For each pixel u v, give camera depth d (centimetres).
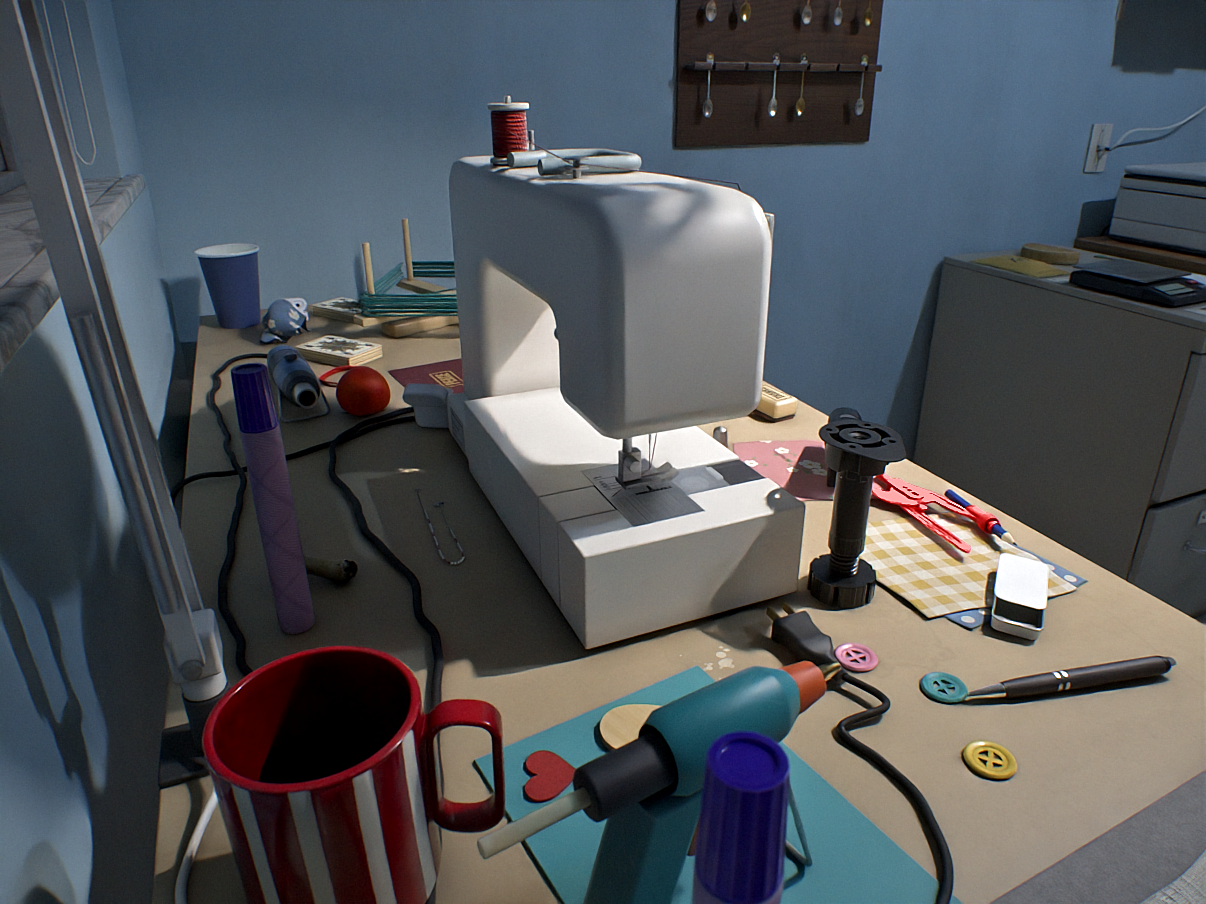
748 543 53.9
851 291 186.5
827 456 54.2
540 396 73.8
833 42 160.9
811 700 34.6
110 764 49.0
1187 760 43.4
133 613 63.3
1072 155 198.7
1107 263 164.0
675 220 45.4
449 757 44.3
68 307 32.5
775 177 167.9
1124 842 37.3
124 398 34.6
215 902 36.1
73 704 44.0
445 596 58.3
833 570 57.7
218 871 37.6
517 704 48.1
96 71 92.8
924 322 199.0
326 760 38.3
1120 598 57.3
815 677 34.9
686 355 47.8
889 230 184.5
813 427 86.3
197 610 43.2
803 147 167.9
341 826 30.1
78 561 50.4
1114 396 157.4
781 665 51.2
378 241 141.4
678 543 51.5
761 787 18.8
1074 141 197.3
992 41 177.0
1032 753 44.1
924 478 75.1
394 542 65.1
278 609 53.5
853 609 56.5
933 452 205.1
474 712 33.4
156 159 123.7
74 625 47.0
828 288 183.6
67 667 44.2
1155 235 189.6
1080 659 51.3
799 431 85.3
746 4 148.9
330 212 136.5
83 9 90.2
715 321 47.8
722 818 19.2
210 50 121.3
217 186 128.4
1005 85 182.8
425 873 34.5
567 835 39.4
